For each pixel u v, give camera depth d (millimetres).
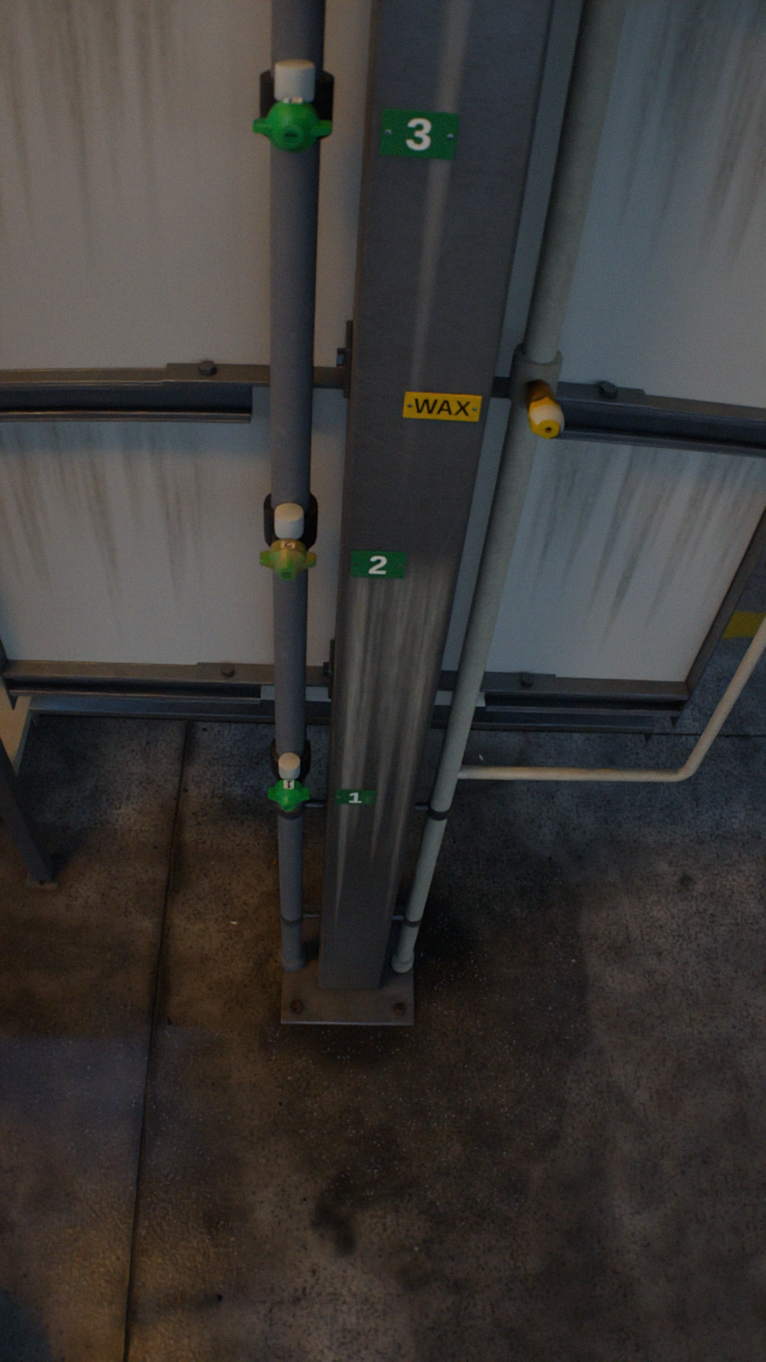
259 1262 1261
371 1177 1353
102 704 1136
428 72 477
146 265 675
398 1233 1299
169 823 1734
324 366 751
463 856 1725
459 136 508
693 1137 1403
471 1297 1240
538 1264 1273
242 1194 1325
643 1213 1324
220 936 1598
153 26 532
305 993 1530
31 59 544
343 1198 1330
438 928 1631
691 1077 1469
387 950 1587
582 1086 1458
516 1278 1259
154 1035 1484
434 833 1205
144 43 541
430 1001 1544
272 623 992
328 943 1386
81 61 548
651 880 1708
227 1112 1406
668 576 936
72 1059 1440
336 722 959
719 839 1771
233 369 741
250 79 564
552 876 1706
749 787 1852
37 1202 1289
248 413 764
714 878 1715
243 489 852
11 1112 1375
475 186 533
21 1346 1151
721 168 605
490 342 622
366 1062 1472
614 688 1055
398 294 594
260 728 1882
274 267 618
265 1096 1427
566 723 1157
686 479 838
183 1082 1432
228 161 612
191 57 551
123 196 629
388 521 751
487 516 877
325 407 782
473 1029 1516
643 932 1640
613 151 601
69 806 1742
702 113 573
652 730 1165
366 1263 1268
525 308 706
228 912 1628
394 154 516
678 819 1796
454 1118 1419
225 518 879
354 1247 1283
